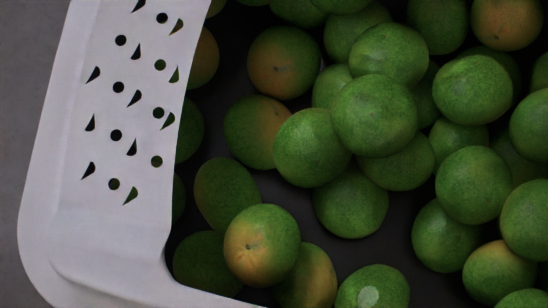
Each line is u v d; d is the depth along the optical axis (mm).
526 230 686
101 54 659
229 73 830
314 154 722
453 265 763
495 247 730
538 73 760
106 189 642
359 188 760
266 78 780
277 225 705
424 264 774
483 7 755
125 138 649
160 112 766
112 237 613
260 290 803
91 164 730
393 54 719
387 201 775
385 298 734
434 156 749
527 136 713
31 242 647
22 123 827
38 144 657
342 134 698
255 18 838
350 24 770
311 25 805
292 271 741
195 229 811
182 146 764
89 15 670
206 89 828
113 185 759
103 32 661
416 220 774
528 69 831
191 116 773
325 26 791
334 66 775
